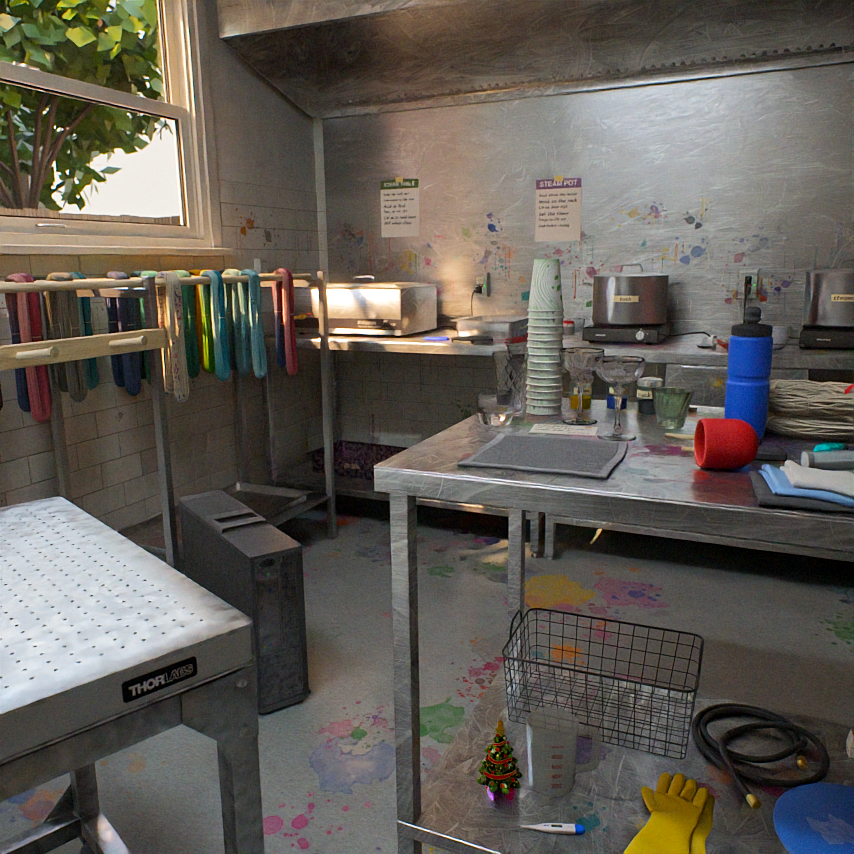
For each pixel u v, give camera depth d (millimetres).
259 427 3796
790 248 3211
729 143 3229
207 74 3263
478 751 1659
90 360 2655
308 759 1958
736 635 2569
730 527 1064
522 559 1970
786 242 3212
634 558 3238
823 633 2577
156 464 3178
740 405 1403
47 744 821
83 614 1002
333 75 3881
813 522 1018
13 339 2260
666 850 1360
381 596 2902
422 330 3629
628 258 3489
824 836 1303
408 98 3732
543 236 3628
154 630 955
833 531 1010
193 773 1912
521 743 1684
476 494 1218
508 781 1496
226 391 3547
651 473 1220
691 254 3375
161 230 3155
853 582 2976
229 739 979
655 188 3383
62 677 850
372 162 3922
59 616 998
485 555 3292
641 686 1902
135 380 2636
